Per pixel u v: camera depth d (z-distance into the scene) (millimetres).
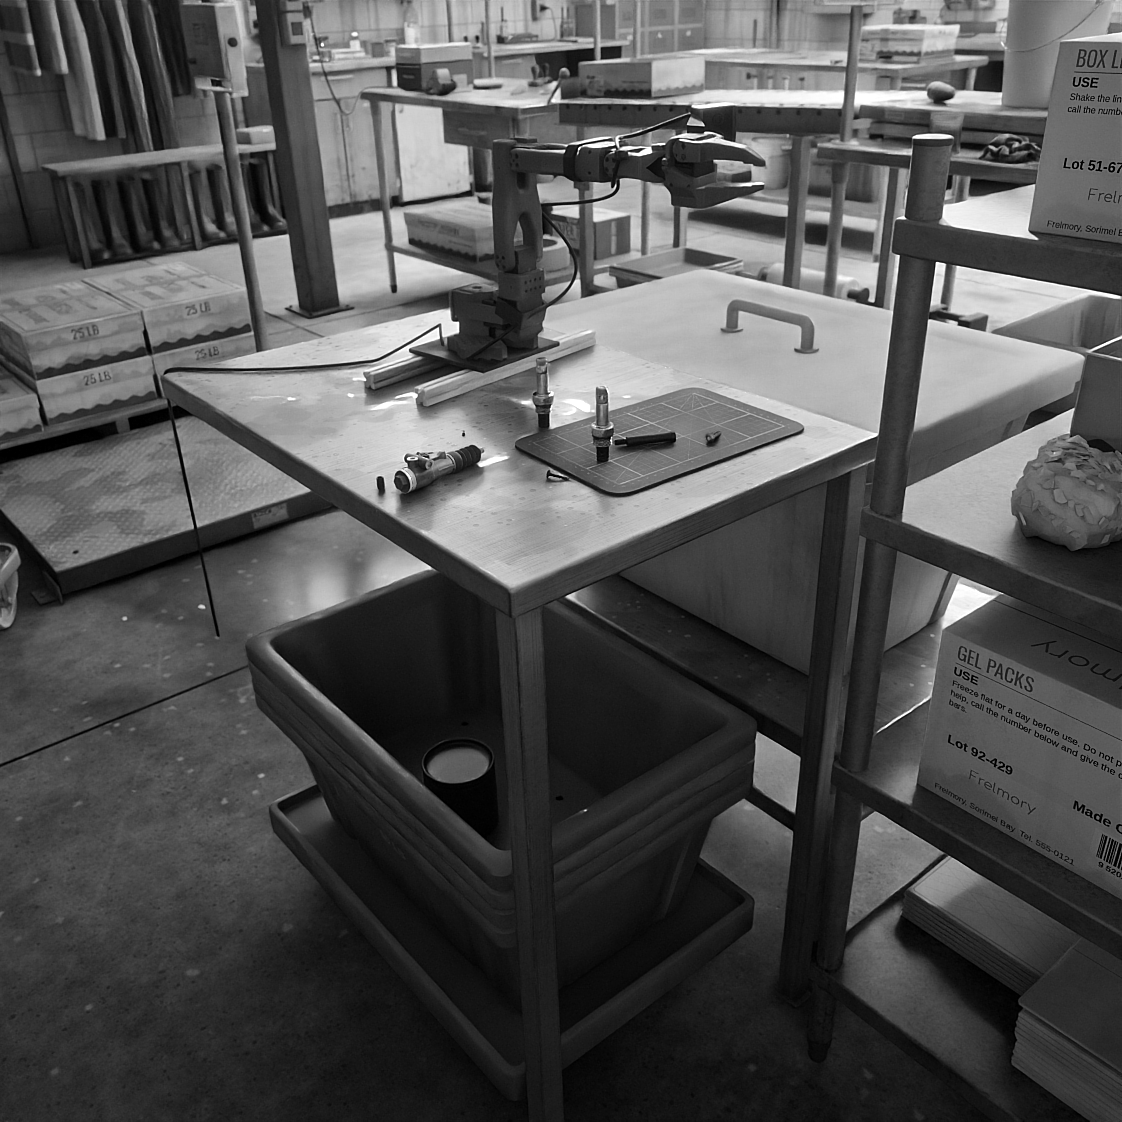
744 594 1544
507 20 7681
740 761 1351
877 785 1198
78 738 2148
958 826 1137
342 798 1564
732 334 1591
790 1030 1508
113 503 2921
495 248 1256
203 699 2252
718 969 1603
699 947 1432
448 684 1765
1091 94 815
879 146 2944
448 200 7227
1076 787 1040
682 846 1417
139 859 1844
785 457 1098
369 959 1640
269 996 1586
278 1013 1559
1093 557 978
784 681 1517
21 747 2128
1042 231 875
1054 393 1428
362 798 1377
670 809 1289
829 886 1313
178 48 6234
